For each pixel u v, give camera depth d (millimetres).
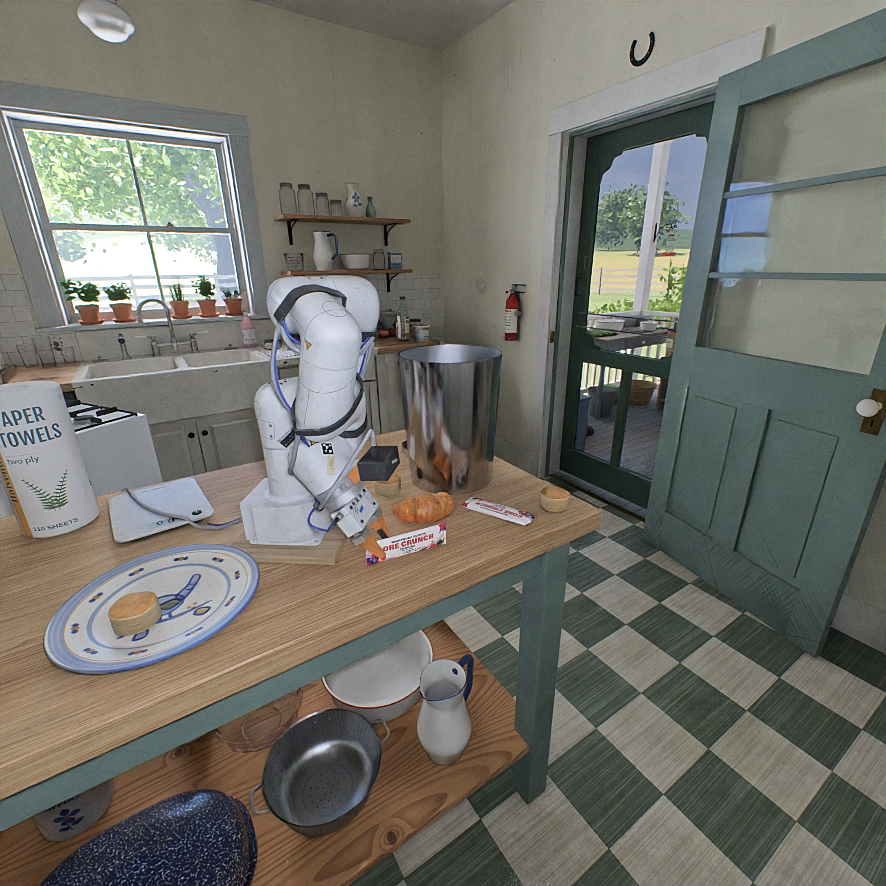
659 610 1925
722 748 1375
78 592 682
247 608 681
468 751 1154
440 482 998
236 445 2553
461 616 1907
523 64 2552
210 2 2400
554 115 2423
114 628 617
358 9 2584
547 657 1068
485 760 1133
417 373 918
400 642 1453
